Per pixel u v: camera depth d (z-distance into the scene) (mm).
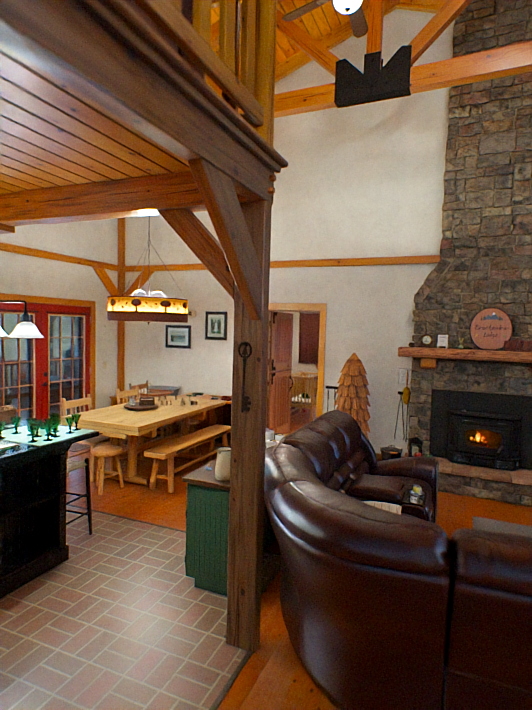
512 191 5196
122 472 5264
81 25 1249
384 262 6101
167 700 2240
